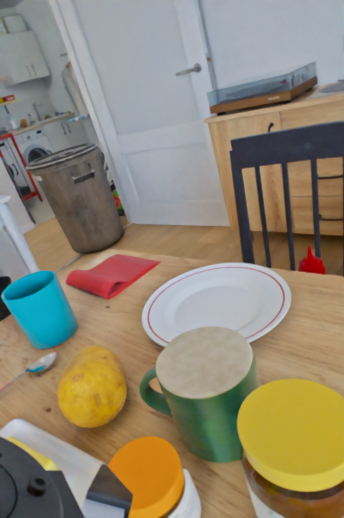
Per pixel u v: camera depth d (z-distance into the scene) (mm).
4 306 2086
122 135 2708
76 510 108
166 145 2524
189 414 304
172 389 301
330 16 1724
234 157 926
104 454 368
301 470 203
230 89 2196
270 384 259
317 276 535
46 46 5516
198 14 1972
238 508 292
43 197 5129
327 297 488
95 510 196
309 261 788
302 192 1815
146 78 2356
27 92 5787
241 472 316
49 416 433
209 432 309
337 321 444
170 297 562
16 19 5339
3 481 101
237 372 299
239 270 574
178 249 2496
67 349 541
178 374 314
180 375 312
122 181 2960
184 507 263
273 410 241
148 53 2256
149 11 2113
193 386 298
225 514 291
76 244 2804
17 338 604
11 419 445
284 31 1869
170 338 473
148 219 3022
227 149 1940
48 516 96
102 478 230
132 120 2599
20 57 5344
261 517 250
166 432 371
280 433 225
